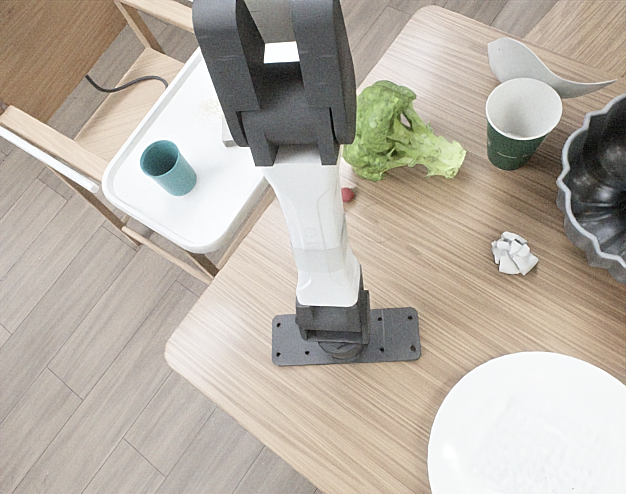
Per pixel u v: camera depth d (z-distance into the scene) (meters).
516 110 0.691
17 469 1.485
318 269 0.491
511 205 0.703
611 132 0.679
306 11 0.297
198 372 0.704
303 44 0.311
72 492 1.434
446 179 0.733
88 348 1.571
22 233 1.758
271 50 0.872
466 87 0.776
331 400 0.660
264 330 0.707
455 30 0.814
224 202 0.790
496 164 0.715
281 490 1.338
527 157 0.681
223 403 0.684
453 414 0.615
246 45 0.325
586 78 0.746
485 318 0.660
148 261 1.633
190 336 0.724
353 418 0.648
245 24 0.323
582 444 0.587
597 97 0.733
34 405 1.541
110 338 1.569
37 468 1.475
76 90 1.931
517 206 0.701
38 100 1.008
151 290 1.598
